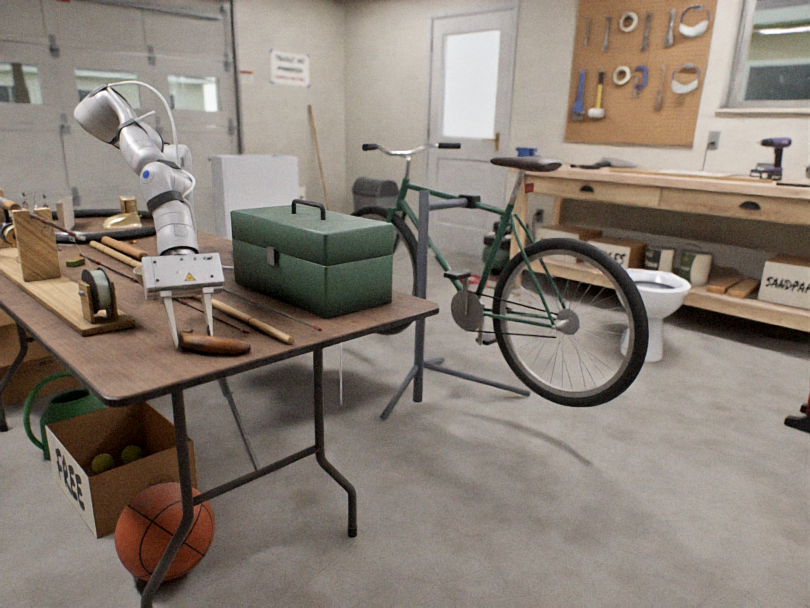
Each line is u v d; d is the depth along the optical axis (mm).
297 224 1326
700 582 1590
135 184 4908
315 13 5754
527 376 2390
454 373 2498
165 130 4971
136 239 2065
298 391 2632
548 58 4486
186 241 1150
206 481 1970
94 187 4698
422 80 5410
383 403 2540
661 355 3095
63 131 4456
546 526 1791
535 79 4596
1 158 4238
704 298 3424
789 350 3272
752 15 3609
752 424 2444
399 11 5449
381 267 1368
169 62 4872
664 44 3866
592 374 2890
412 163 5697
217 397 2558
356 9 5839
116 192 4813
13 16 4107
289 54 5657
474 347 3198
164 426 1984
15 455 2097
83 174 4623
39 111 4326
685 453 2213
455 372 2500
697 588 1570
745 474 2090
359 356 3038
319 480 1989
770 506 1918
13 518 1775
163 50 4820
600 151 4333
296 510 1835
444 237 5588
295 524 1772
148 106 4835
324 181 6276
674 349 3243
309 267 1297
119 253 1767
